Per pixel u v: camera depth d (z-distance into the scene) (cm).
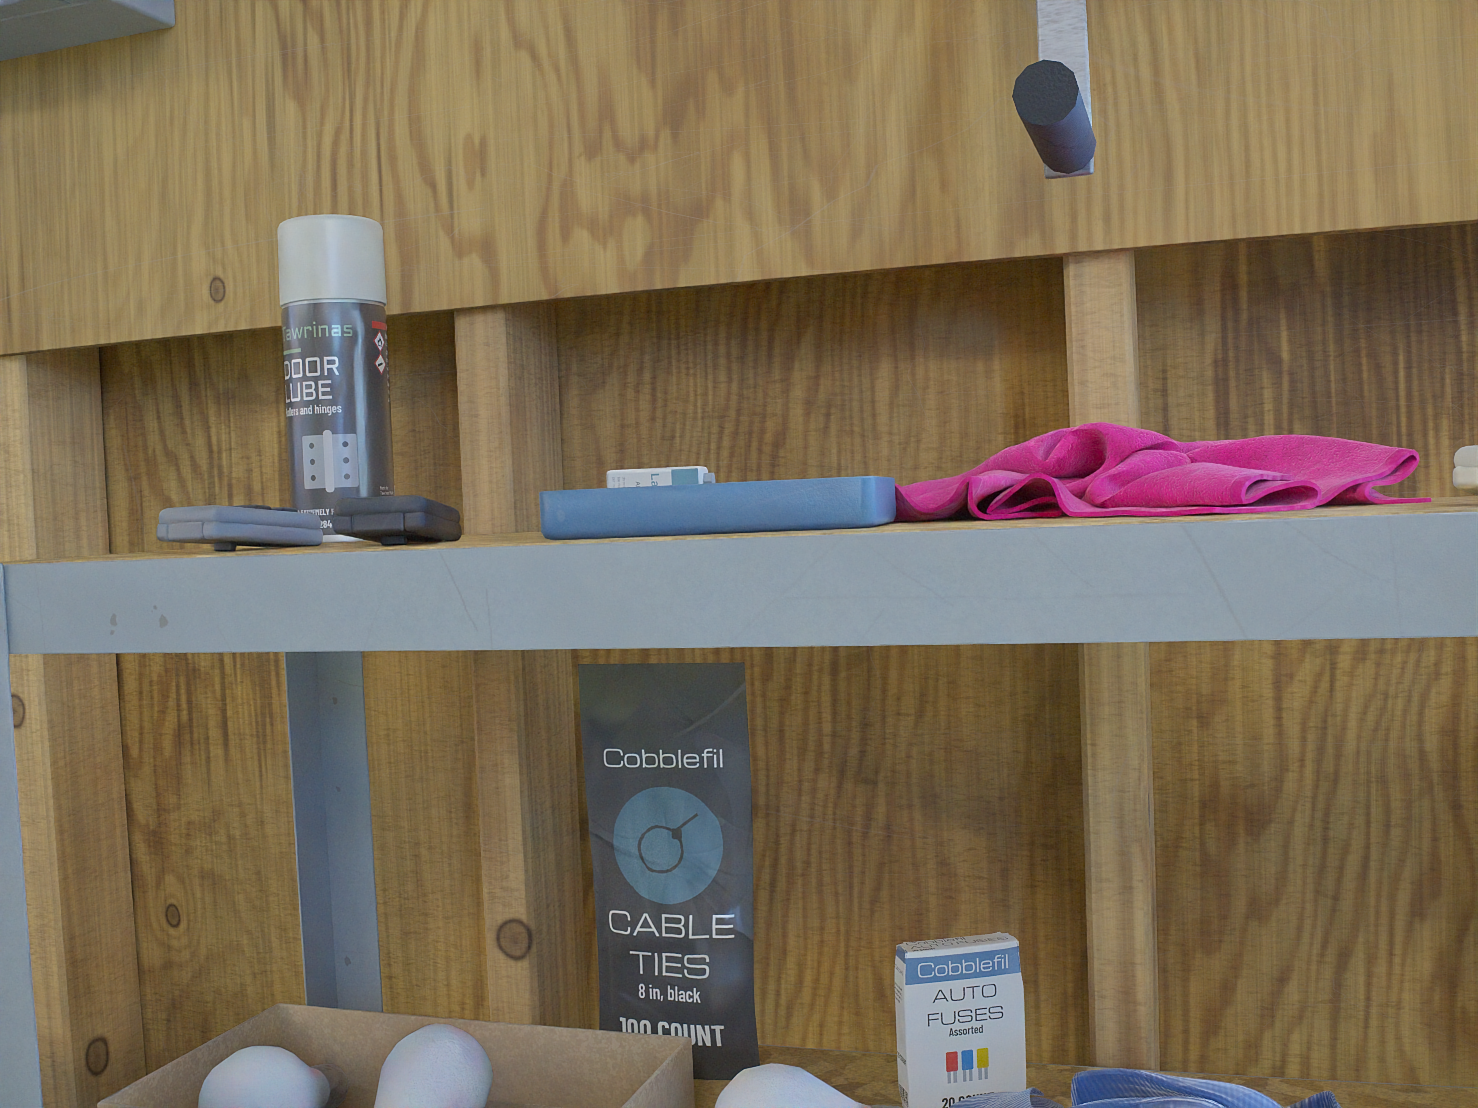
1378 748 90.8
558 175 94.8
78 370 116.2
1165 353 93.6
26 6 97.0
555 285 95.3
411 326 110.1
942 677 99.0
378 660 112.3
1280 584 53.0
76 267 106.9
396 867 112.7
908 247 88.1
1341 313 90.3
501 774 99.5
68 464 114.9
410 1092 76.3
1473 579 51.0
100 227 106.1
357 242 89.1
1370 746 90.9
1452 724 89.4
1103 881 87.6
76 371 116.0
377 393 90.2
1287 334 91.3
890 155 88.2
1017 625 56.0
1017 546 55.9
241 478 115.3
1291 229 81.5
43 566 70.1
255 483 114.9
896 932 100.8
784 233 90.4
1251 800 93.3
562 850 104.4
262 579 66.3
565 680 105.8
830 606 58.2
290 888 115.7
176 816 118.8
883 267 88.7
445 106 97.1
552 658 103.8
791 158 90.1
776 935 103.5
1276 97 81.4
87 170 106.3
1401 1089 80.6
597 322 105.5
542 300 95.7
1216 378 92.8
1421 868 90.3
